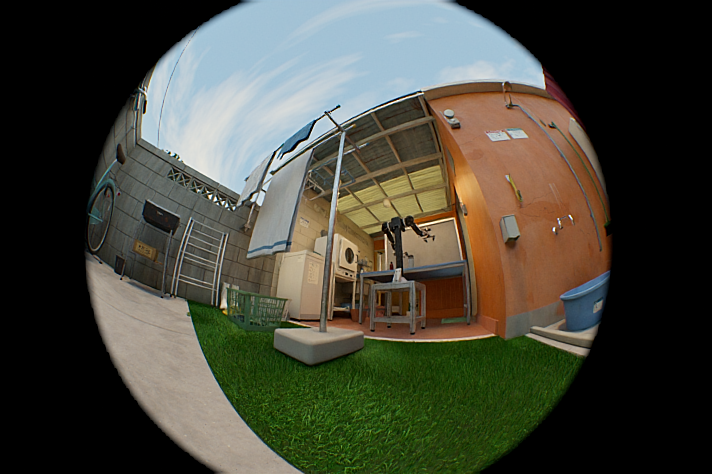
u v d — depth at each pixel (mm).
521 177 651
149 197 788
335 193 1019
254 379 313
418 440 114
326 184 3214
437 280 2535
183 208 1222
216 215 1616
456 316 2124
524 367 184
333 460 81
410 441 112
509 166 723
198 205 1400
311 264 2106
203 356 299
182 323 470
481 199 892
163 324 324
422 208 3835
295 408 228
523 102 544
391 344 901
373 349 789
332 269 2452
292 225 1228
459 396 224
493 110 838
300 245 2802
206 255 1457
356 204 3847
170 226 860
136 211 633
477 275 1401
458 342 724
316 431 151
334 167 2776
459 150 1060
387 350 778
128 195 486
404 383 363
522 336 427
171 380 101
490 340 594
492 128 841
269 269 2211
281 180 1642
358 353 744
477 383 246
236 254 1811
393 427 163
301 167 1454
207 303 1353
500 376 217
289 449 92
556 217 427
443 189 3101
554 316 309
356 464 70
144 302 363
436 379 345
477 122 946
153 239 863
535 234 543
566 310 180
